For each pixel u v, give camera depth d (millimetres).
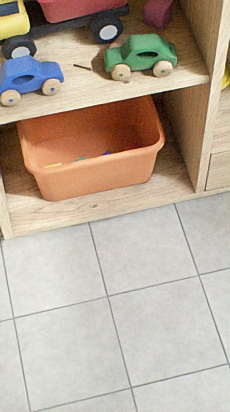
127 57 1154
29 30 1184
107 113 1557
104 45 1231
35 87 1157
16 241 1526
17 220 1473
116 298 1448
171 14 1251
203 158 1388
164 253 1502
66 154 1557
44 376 1363
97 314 1430
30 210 1485
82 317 1427
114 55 1172
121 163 1415
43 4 1115
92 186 1472
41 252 1510
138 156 1406
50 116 1521
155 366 1369
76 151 1561
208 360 1373
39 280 1474
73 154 1557
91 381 1356
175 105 1507
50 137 1575
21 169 1543
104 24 1189
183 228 1535
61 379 1359
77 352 1387
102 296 1452
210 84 1201
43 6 1130
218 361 1372
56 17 1156
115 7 1181
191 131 1413
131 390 1347
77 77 1192
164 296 1449
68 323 1421
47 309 1439
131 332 1408
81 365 1373
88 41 1237
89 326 1416
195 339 1397
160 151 1561
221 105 1423
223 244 1511
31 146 1549
